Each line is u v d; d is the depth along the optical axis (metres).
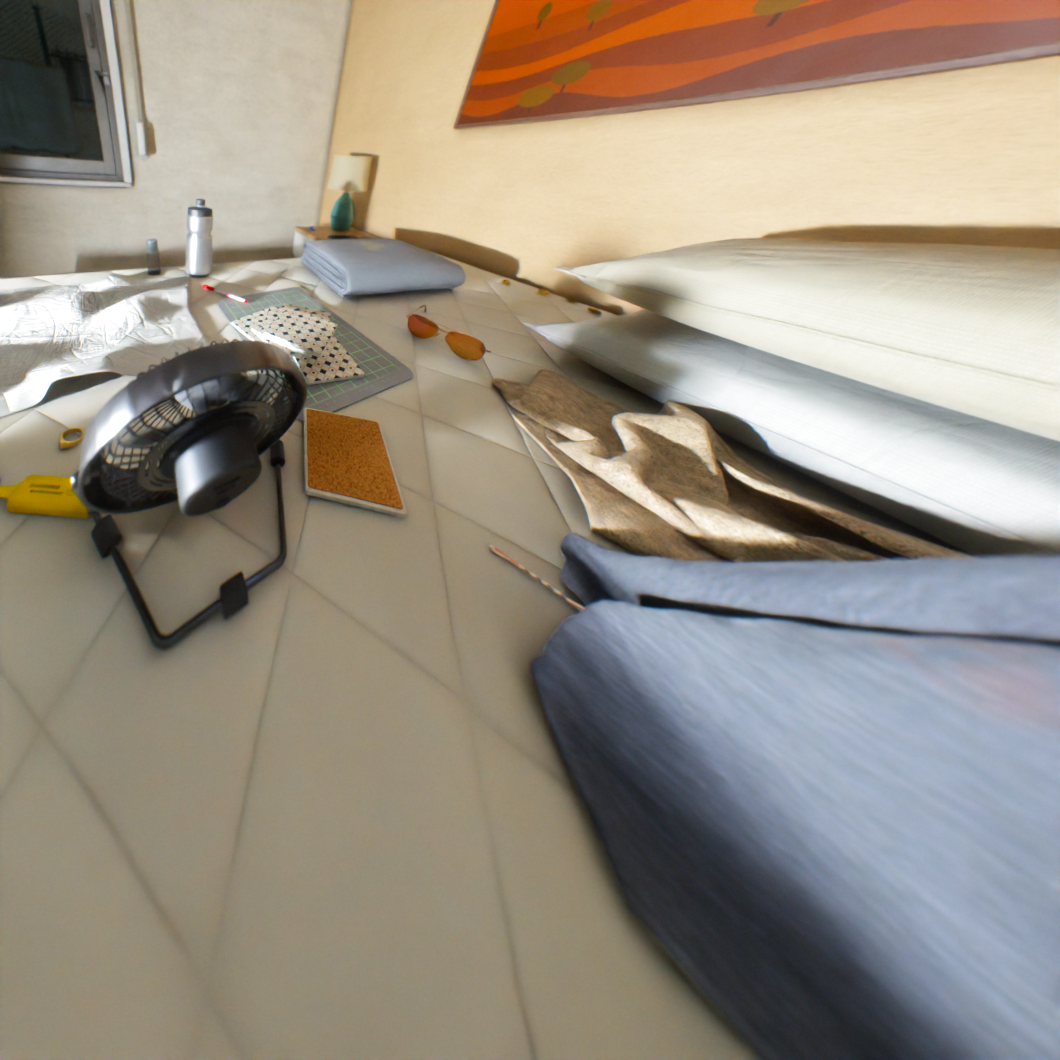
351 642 0.220
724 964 0.166
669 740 0.197
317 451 0.331
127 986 0.148
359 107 1.634
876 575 0.167
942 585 0.156
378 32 1.483
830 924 0.172
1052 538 0.301
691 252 0.433
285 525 0.275
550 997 0.155
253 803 0.174
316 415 0.375
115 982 0.148
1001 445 0.323
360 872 0.165
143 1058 0.141
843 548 0.300
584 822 0.183
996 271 0.328
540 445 0.378
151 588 0.235
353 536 0.272
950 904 0.151
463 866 0.169
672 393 0.428
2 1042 0.143
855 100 0.580
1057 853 0.137
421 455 0.350
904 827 0.153
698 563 0.212
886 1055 0.163
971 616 0.153
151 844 0.166
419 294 0.784
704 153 0.687
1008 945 0.146
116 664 0.206
